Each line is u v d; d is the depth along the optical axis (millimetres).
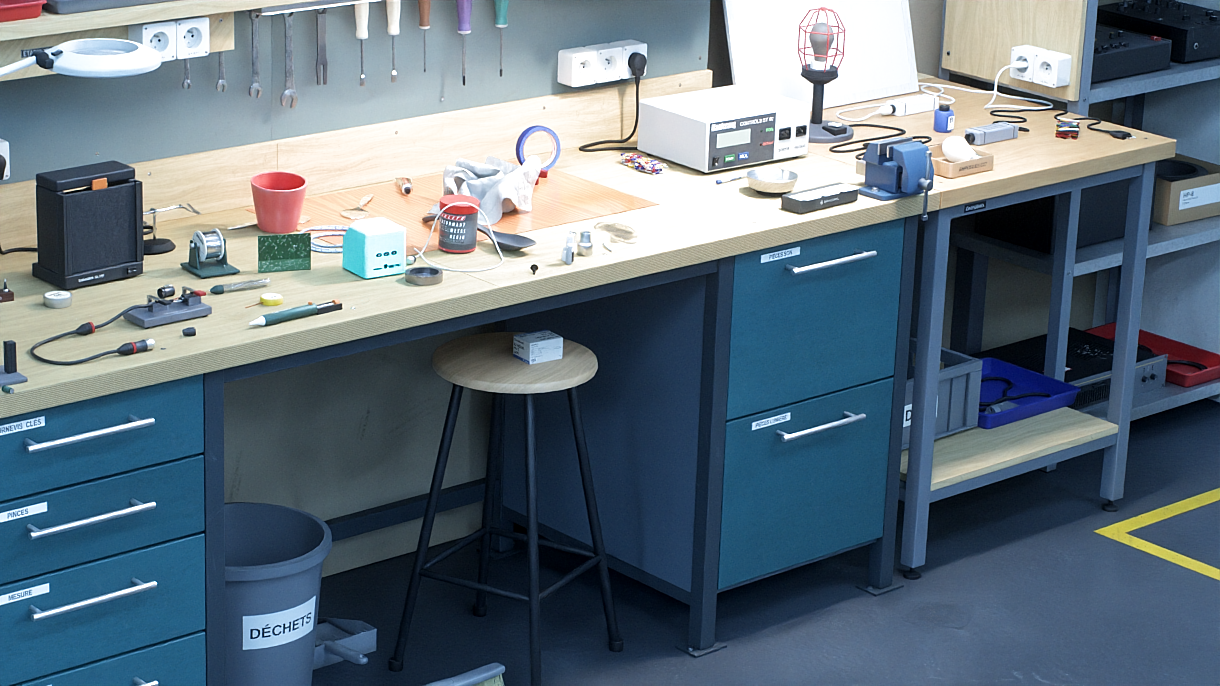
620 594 6305
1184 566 6578
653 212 5872
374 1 5902
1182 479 7117
